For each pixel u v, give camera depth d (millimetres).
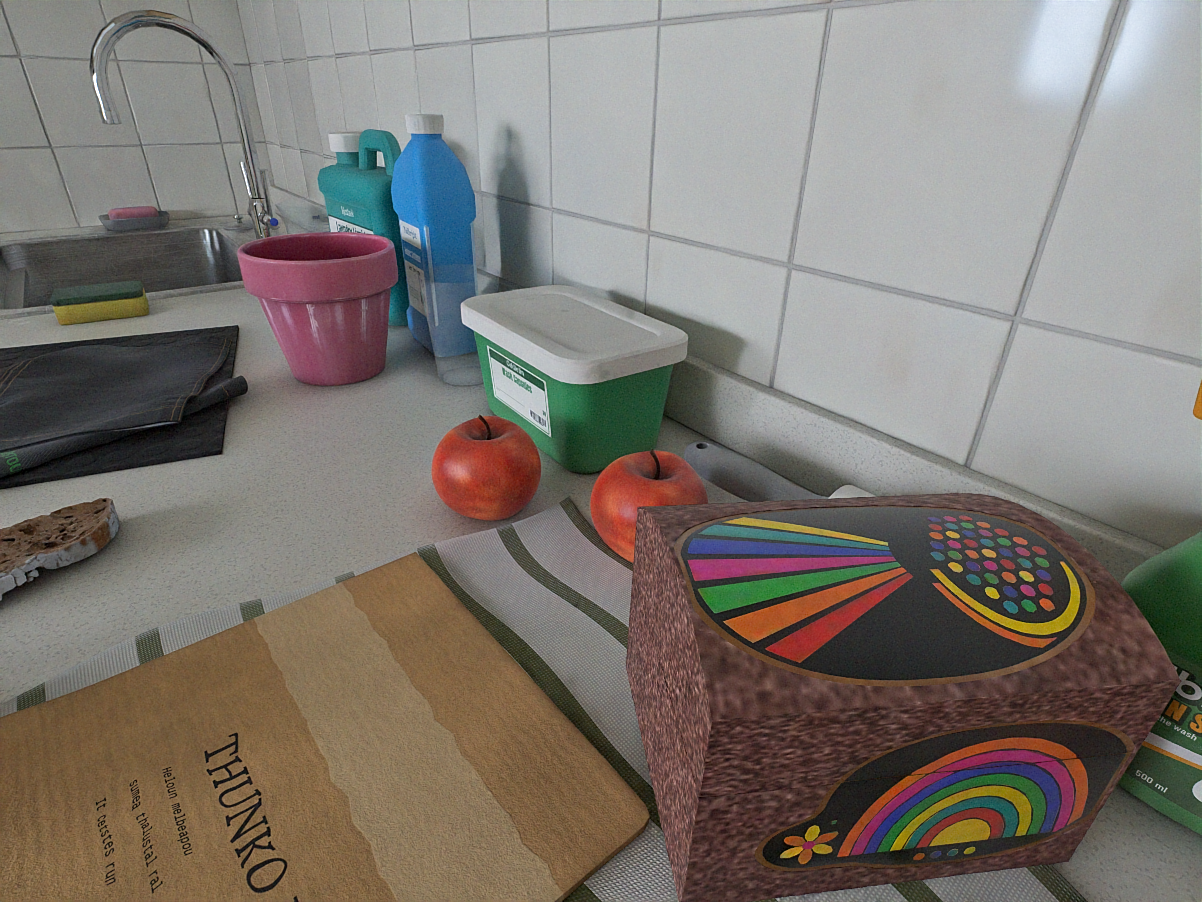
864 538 238
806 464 480
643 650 282
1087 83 304
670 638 231
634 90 535
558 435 492
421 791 267
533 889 235
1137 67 289
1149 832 261
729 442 538
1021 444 372
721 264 513
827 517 253
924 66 357
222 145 1462
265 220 1147
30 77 1241
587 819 258
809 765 200
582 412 464
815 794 208
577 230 650
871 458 434
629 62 531
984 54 333
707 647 197
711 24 459
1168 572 250
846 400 456
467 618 355
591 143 596
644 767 283
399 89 879
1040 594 219
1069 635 210
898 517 254
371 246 676
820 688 193
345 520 444
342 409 599
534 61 630
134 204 1409
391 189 690
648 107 528
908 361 412
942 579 221
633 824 256
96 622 356
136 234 1310
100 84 995
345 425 570
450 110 786
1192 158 283
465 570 397
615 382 464
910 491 418
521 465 421
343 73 1020
